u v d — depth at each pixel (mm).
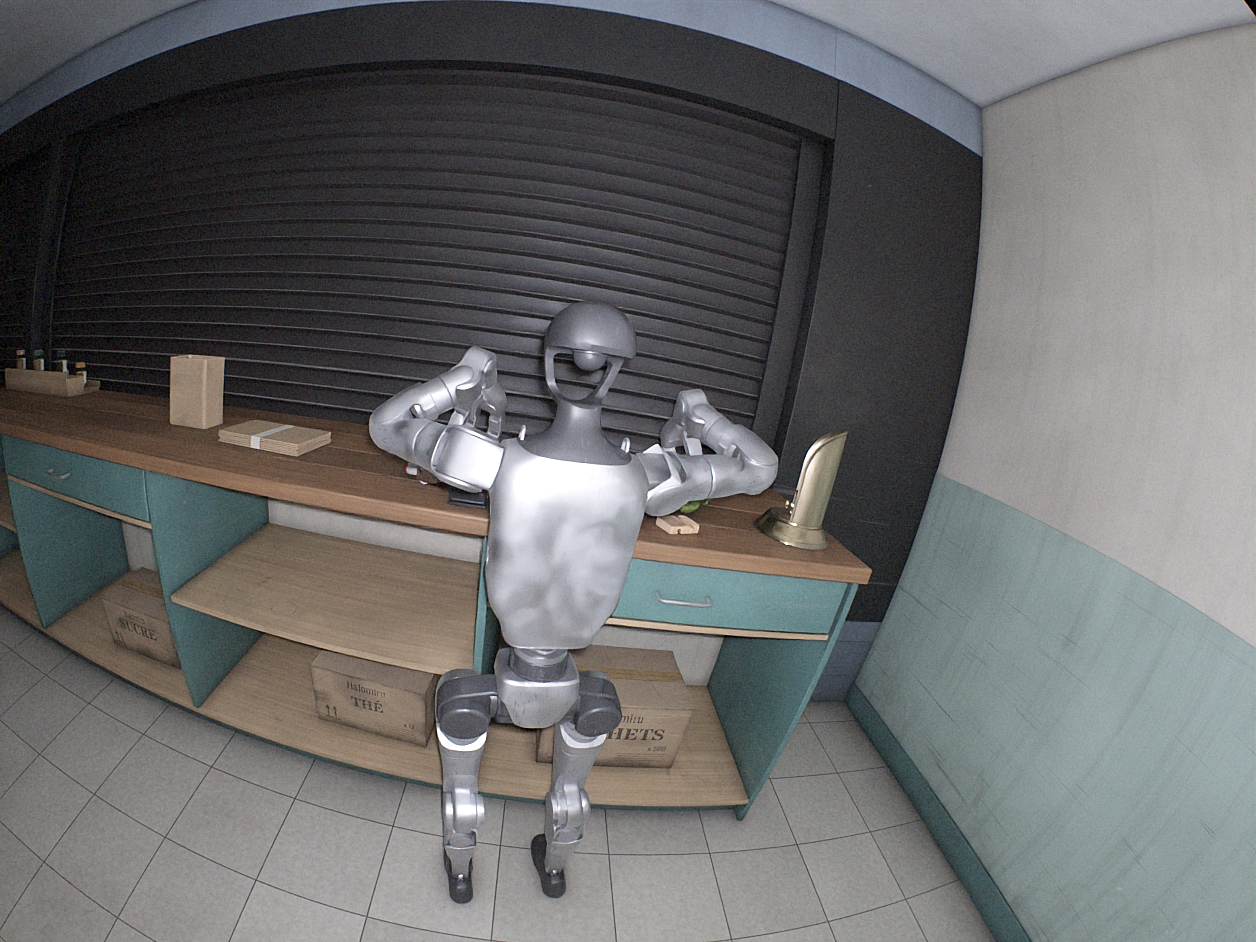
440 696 745
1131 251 678
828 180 1327
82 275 1291
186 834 759
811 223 1421
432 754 1236
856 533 1674
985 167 1245
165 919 508
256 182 1303
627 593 995
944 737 1271
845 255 1384
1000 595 1197
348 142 1299
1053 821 707
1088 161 746
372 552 1506
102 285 1326
